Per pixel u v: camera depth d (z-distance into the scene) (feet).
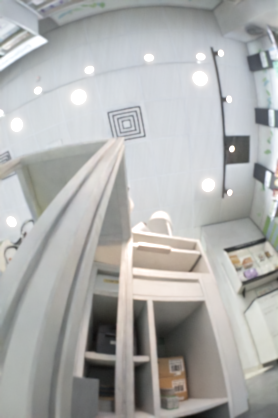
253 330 4.426
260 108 6.109
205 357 1.547
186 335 2.210
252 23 2.077
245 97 6.339
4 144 7.288
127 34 4.658
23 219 10.306
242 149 8.038
